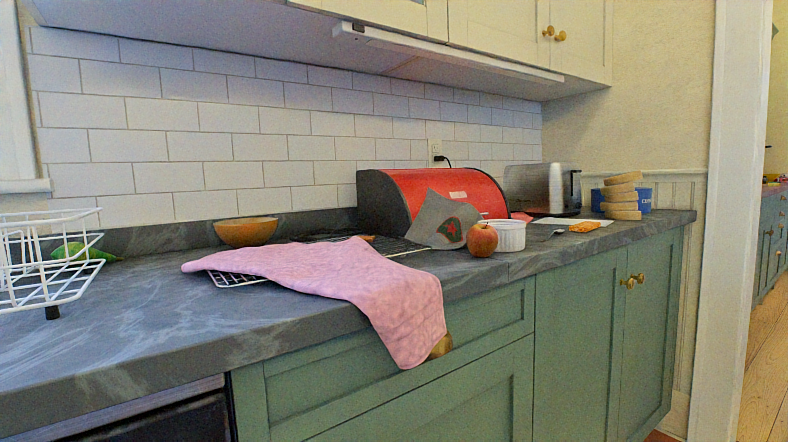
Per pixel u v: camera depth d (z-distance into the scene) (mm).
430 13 852
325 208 1077
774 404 1481
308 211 1036
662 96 1284
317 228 1040
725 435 1205
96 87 746
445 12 879
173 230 841
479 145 1454
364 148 1142
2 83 655
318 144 1051
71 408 287
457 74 1180
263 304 446
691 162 1233
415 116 1251
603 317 948
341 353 484
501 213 1010
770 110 3342
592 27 1312
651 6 1280
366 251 593
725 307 1178
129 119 784
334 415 476
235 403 399
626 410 1083
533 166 1219
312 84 1025
